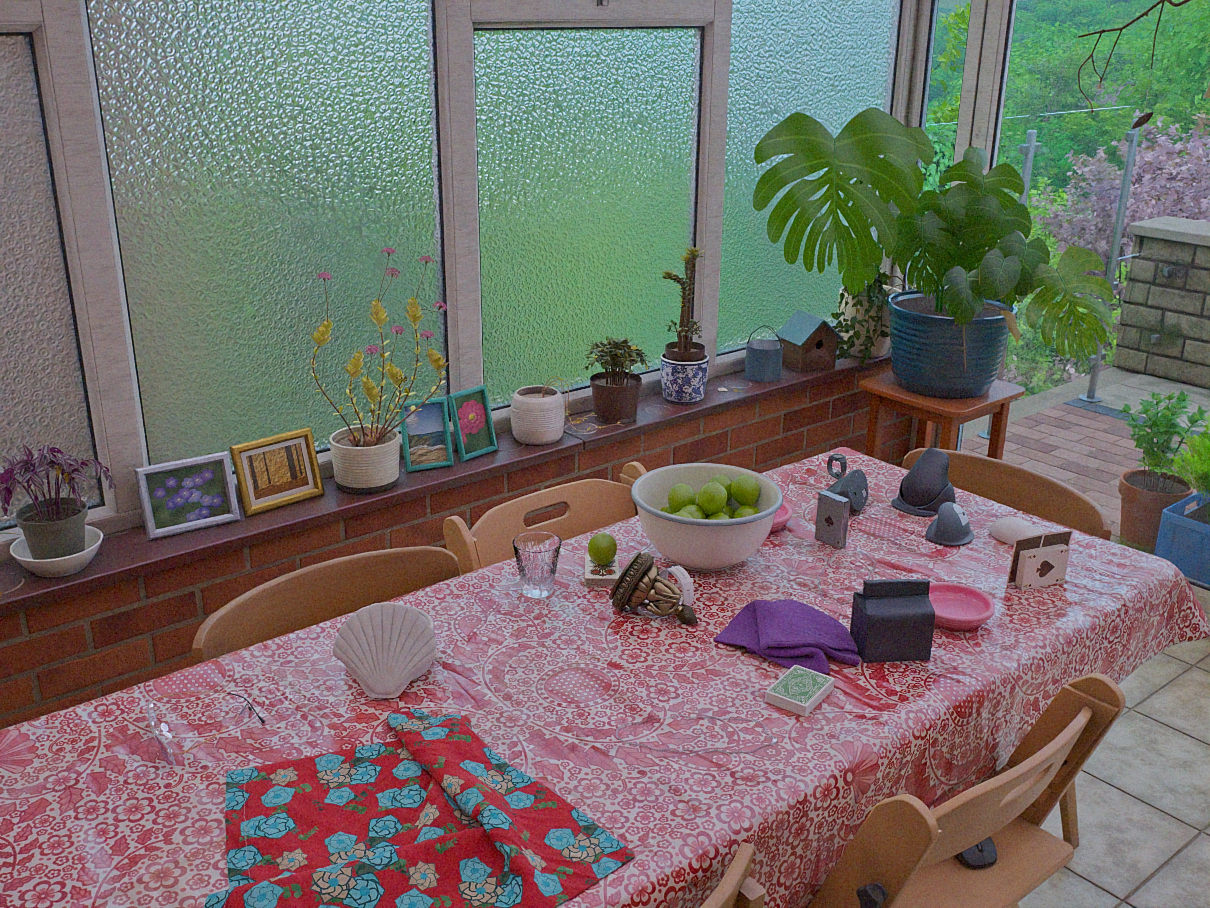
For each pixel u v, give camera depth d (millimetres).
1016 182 3289
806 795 1461
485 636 1802
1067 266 3275
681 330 3229
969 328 3308
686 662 1737
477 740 1523
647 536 2010
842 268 3488
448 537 2129
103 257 2295
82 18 2156
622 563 2039
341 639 1630
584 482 2315
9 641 2251
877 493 2339
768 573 2008
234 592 2528
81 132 2206
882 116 3158
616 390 3072
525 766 1498
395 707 1620
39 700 2322
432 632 1655
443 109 2690
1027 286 3269
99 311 2319
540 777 1477
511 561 2030
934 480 2237
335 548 2663
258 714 1601
